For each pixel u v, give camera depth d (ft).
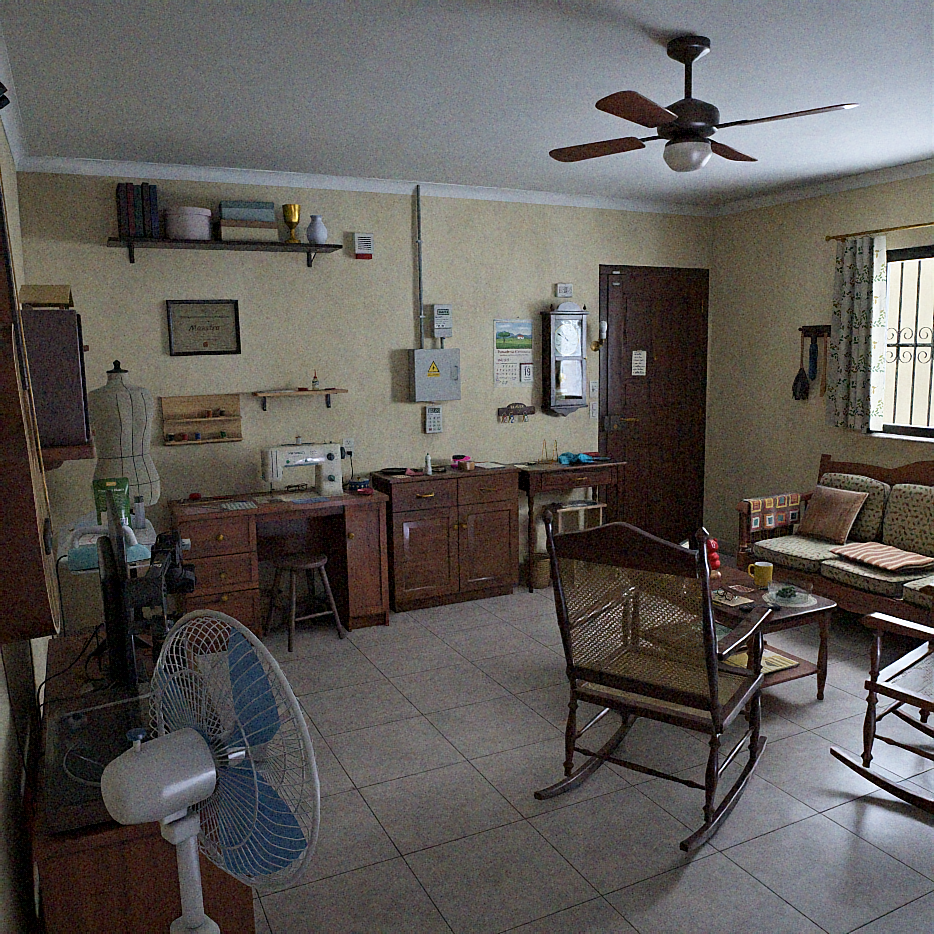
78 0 7.247
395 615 15.831
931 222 14.170
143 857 5.198
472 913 7.394
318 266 15.397
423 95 10.376
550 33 8.344
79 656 7.697
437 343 16.669
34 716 7.957
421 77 9.672
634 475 19.276
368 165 14.336
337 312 15.673
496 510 16.465
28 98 10.012
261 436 15.342
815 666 11.725
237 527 13.740
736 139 12.814
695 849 8.279
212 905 5.445
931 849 8.134
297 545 15.727
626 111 7.864
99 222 13.659
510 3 7.583
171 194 14.099
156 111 10.767
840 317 16.219
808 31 8.304
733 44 8.683
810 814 8.839
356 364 15.975
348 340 15.841
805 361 17.291
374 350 16.099
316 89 10.038
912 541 14.511
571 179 15.846
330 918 7.348
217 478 15.084
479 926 7.221
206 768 3.634
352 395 16.021
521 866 8.068
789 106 11.005
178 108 10.665
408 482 15.544
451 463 17.160
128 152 12.942
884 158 14.149
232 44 8.462
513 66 9.337
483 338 17.111
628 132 12.348
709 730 8.337
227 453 15.105
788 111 11.247
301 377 15.531
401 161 14.078
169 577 7.650
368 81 9.779
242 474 15.277
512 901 7.548
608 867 8.024
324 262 15.437
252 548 13.872
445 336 16.522
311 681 12.724
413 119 11.475
